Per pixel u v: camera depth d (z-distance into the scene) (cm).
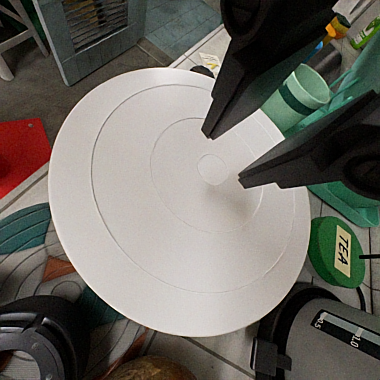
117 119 15.1
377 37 34.1
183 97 19.0
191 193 15.2
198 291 12.6
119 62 128.9
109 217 12.2
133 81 17.2
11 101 93.1
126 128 15.1
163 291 11.8
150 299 11.4
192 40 171.6
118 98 15.9
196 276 13.0
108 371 14.9
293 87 24.3
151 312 11.2
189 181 15.6
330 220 26.4
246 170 6.4
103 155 13.6
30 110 95.0
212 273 13.5
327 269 22.9
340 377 13.9
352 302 27.6
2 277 14.5
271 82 5.0
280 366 16.5
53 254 16.2
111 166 13.5
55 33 81.9
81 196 12.0
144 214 13.2
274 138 22.5
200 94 20.2
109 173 13.3
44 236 16.4
